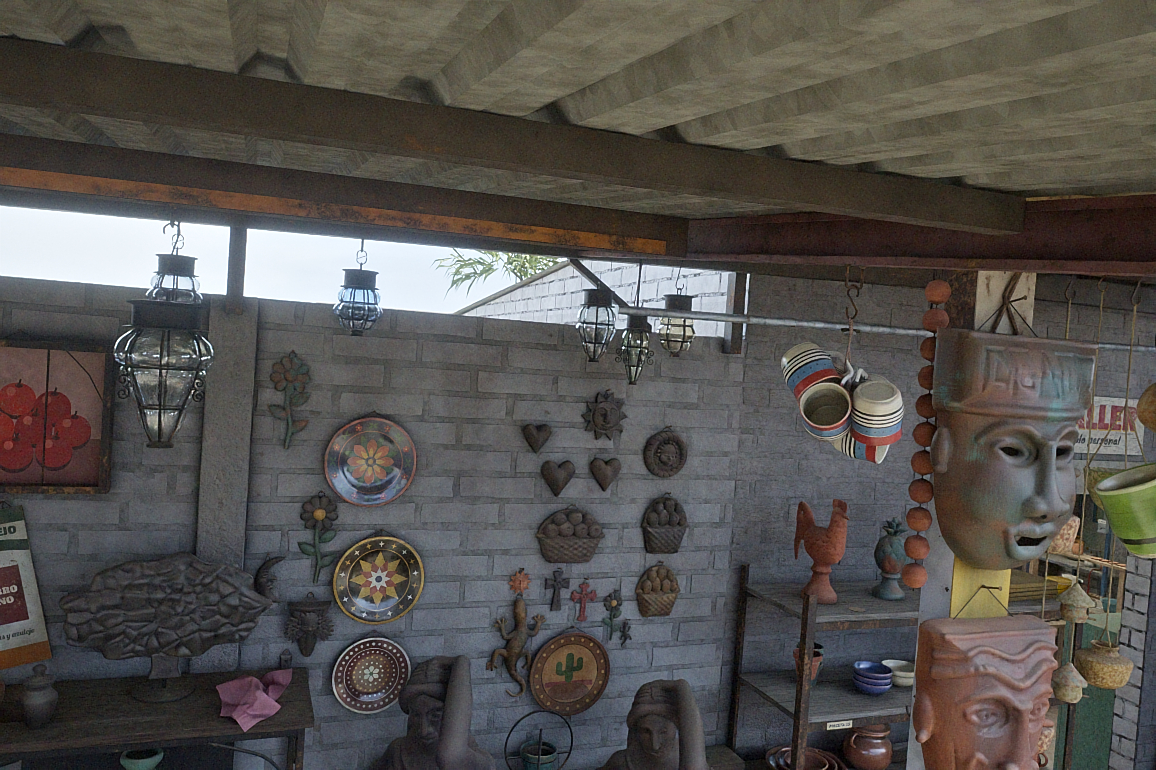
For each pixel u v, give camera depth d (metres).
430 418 2.962
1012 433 1.698
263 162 2.072
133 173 1.728
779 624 3.519
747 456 3.425
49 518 2.563
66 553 2.586
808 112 0.805
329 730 2.892
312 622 2.797
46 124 1.481
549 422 3.118
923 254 1.504
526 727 3.150
